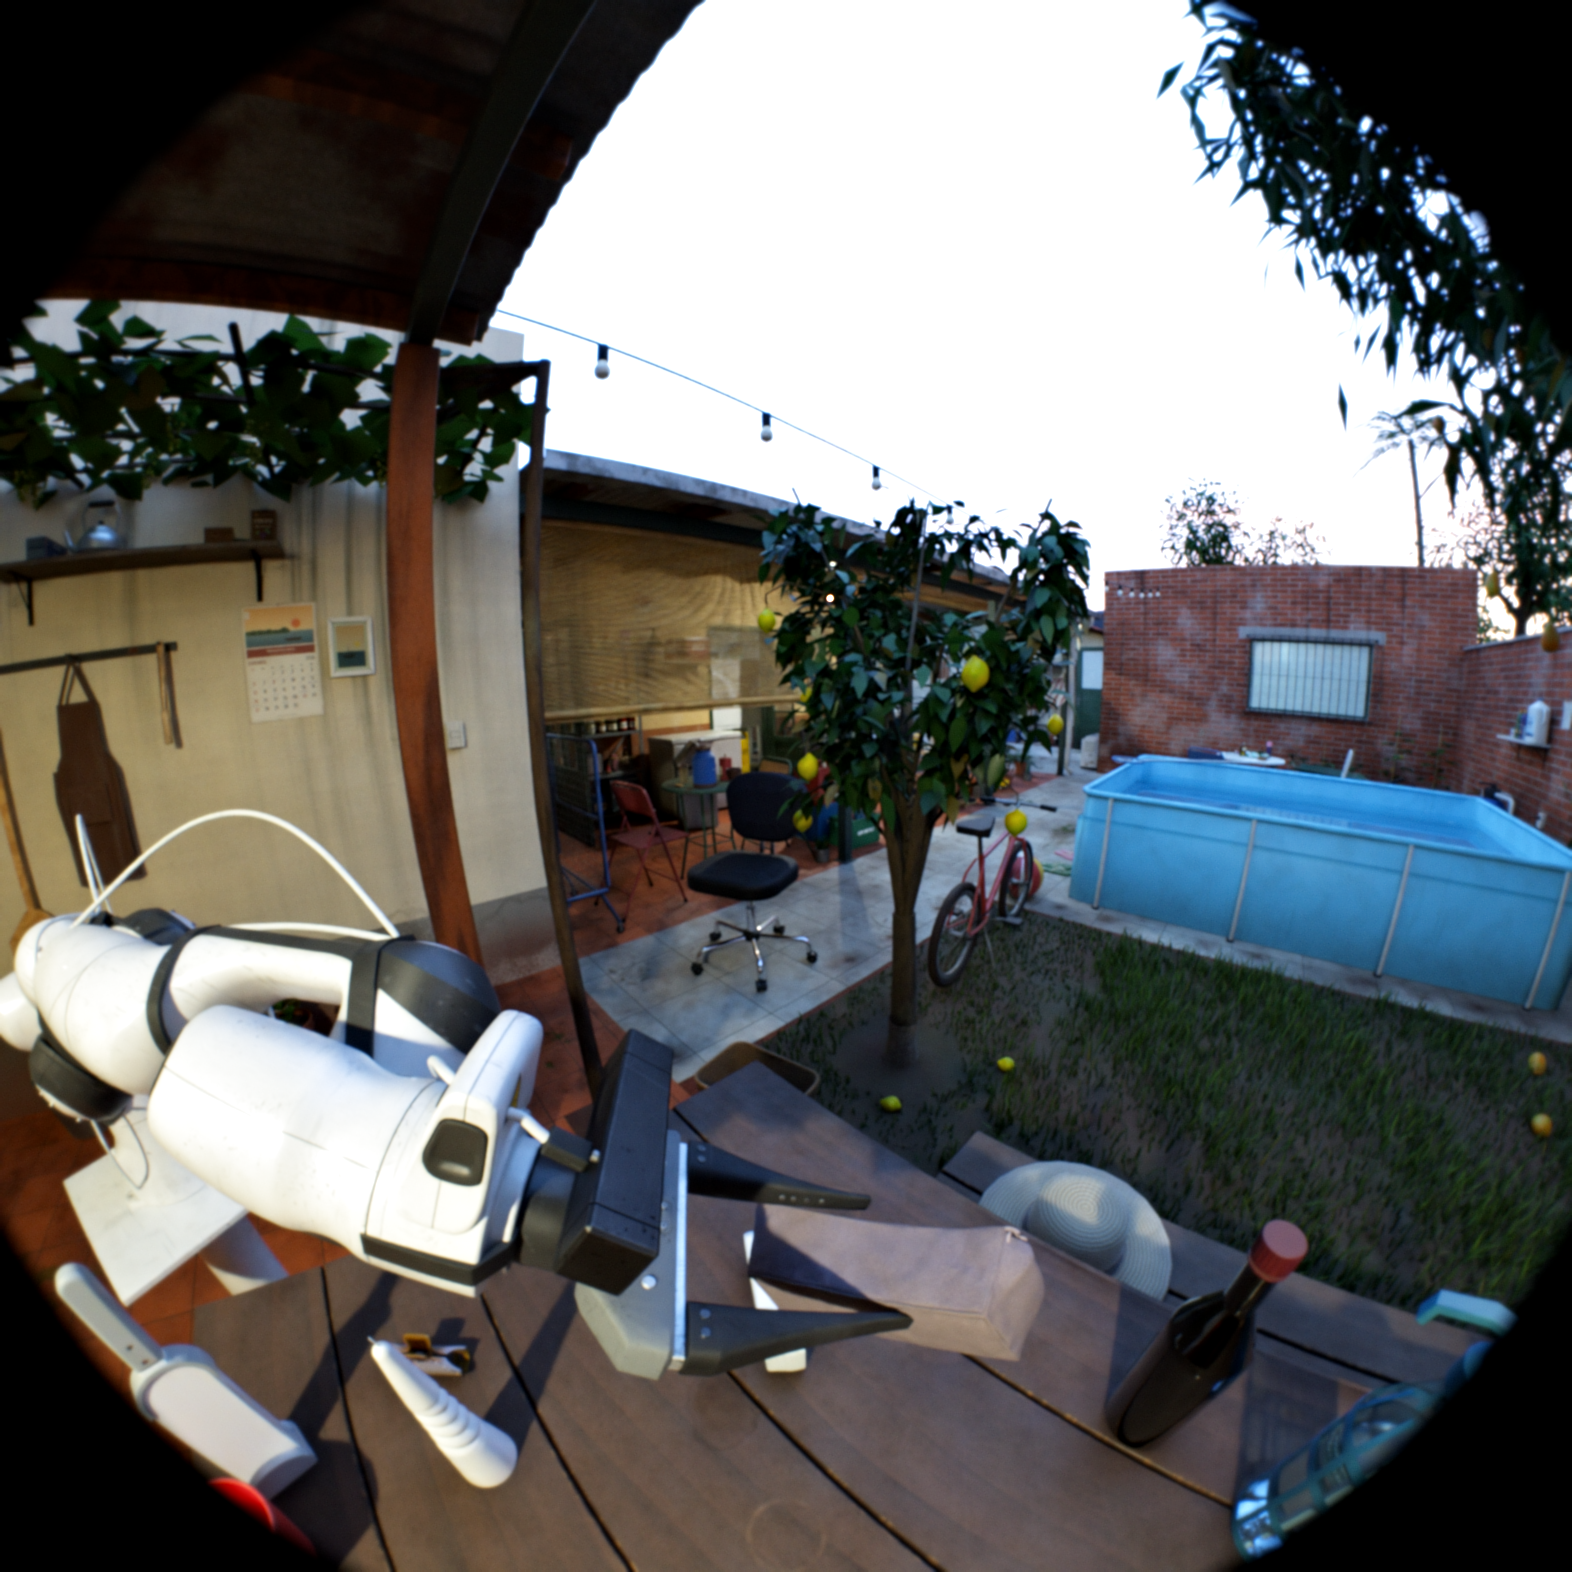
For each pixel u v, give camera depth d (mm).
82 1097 216
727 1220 564
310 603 1629
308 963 270
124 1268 285
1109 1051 1789
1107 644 7140
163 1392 135
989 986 2336
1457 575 3577
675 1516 236
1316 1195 962
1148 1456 238
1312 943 2150
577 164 639
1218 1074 1496
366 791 1892
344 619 1715
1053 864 3828
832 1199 254
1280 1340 440
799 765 1356
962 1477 261
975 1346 170
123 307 817
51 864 1028
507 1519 210
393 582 963
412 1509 195
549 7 252
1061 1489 232
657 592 2782
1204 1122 1351
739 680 3255
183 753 1373
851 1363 382
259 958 264
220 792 1486
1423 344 1121
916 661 1816
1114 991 2071
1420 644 4075
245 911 1579
